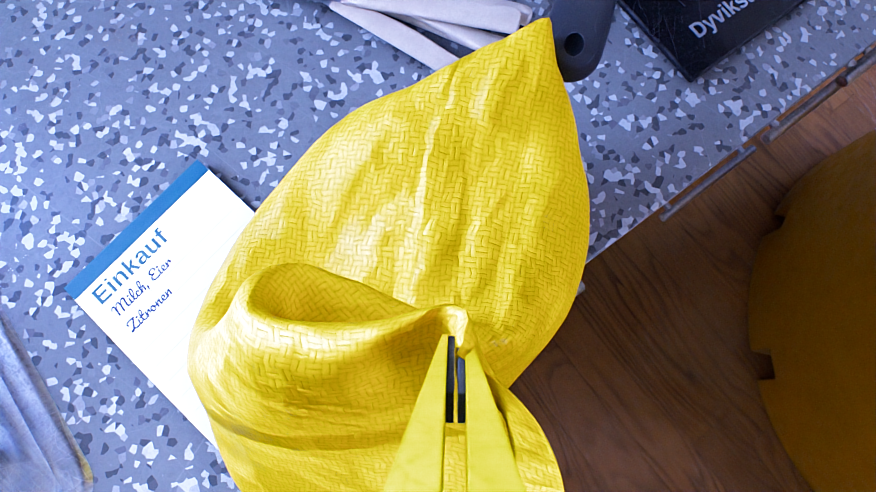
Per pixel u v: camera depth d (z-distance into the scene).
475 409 0.137
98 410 0.328
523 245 0.281
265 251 0.297
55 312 0.340
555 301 0.281
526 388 1.225
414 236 0.284
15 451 0.319
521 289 0.273
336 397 0.204
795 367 1.095
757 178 1.346
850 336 0.944
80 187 0.359
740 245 1.307
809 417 1.080
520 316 0.265
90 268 0.339
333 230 0.296
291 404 0.209
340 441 0.233
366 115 0.296
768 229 1.318
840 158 1.180
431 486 0.110
